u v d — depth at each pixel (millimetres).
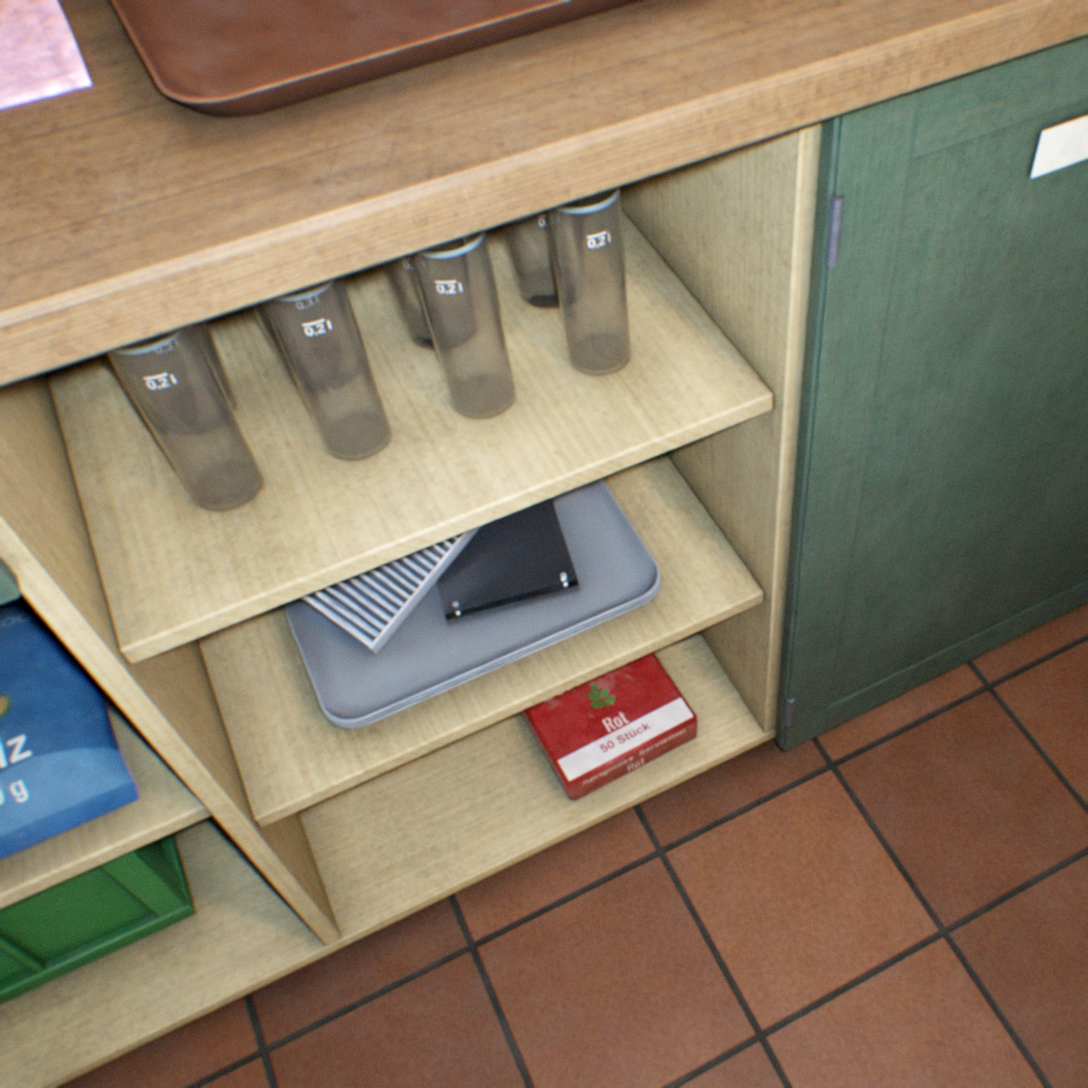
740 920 1263
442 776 1243
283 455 829
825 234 714
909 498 1000
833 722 1275
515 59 594
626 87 576
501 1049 1185
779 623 1095
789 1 626
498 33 587
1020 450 1033
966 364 891
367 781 1241
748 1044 1184
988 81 679
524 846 1193
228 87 575
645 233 975
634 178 580
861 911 1267
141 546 780
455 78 584
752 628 1150
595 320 912
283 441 837
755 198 758
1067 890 1277
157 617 743
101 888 1051
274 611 1063
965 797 1347
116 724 936
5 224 516
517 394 863
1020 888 1280
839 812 1339
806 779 1365
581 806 1219
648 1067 1172
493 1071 1172
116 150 550
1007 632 1330
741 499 1024
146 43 576
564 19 603
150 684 778
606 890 1286
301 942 1136
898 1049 1178
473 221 553
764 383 866
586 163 560
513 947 1249
